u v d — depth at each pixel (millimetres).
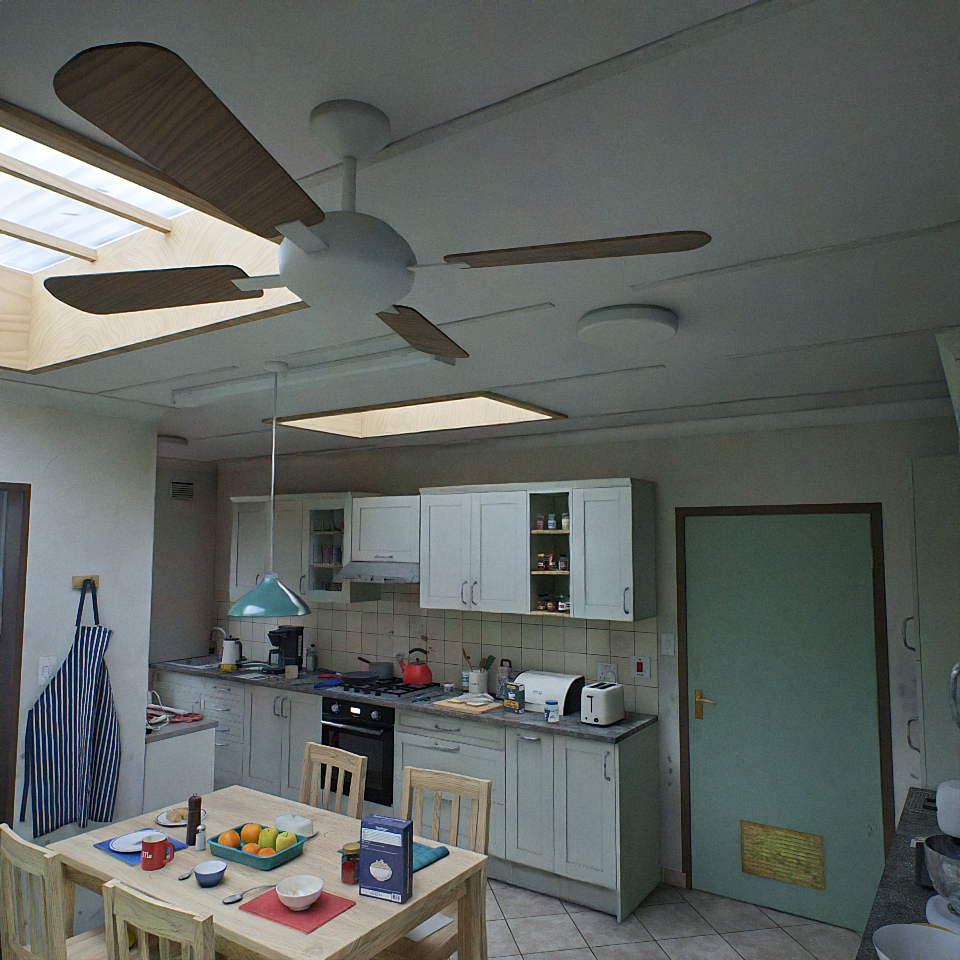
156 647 6025
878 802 3592
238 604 2705
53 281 1271
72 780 3381
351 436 4711
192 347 2639
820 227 1621
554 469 4712
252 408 3844
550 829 3935
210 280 1242
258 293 1276
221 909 2285
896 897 2057
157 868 2559
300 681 5162
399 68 1081
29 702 3252
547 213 1556
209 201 924
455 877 2514
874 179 1407
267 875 2519
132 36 1014
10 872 2505
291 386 2993
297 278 1137
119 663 3595
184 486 6301
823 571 3800
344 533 5230
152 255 2492
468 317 2277
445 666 5063
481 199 1493
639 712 4284
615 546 4099
